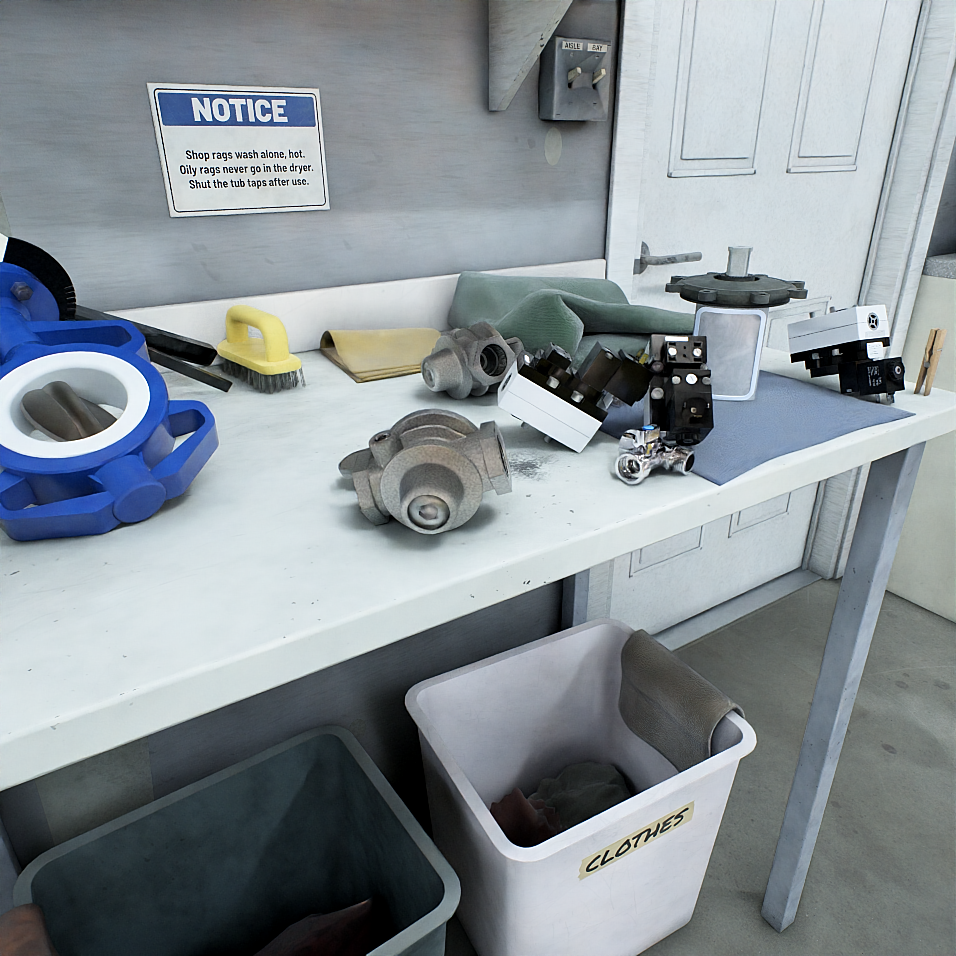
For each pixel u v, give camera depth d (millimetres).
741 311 721
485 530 511
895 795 1386
